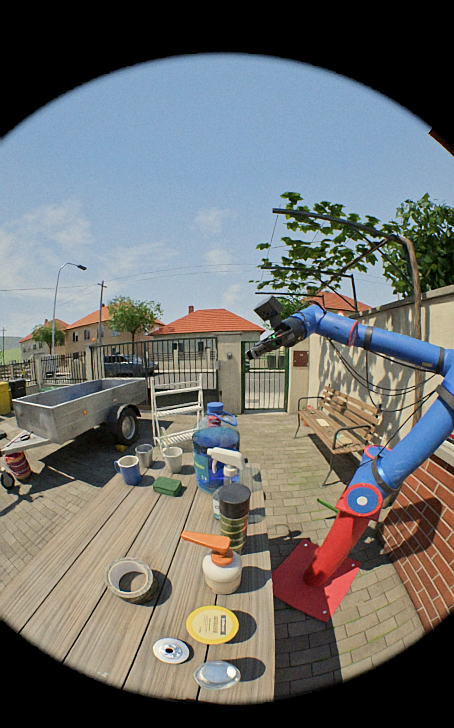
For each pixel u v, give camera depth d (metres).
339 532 0.473
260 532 0.397
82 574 0.180
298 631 0.240
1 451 0.846
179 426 3.183
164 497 0.544
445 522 0.233
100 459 1.912
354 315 1.750
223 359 3.670
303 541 0.883
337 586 0.454
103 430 2.804
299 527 1.031
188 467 0.743
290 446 2.352
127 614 0.121
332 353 2.478
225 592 0.206
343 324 0.418
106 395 2.159
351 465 1.687
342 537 0.455
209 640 0.080
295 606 0.407
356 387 1.845
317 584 0.499
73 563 0.201
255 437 2.711
